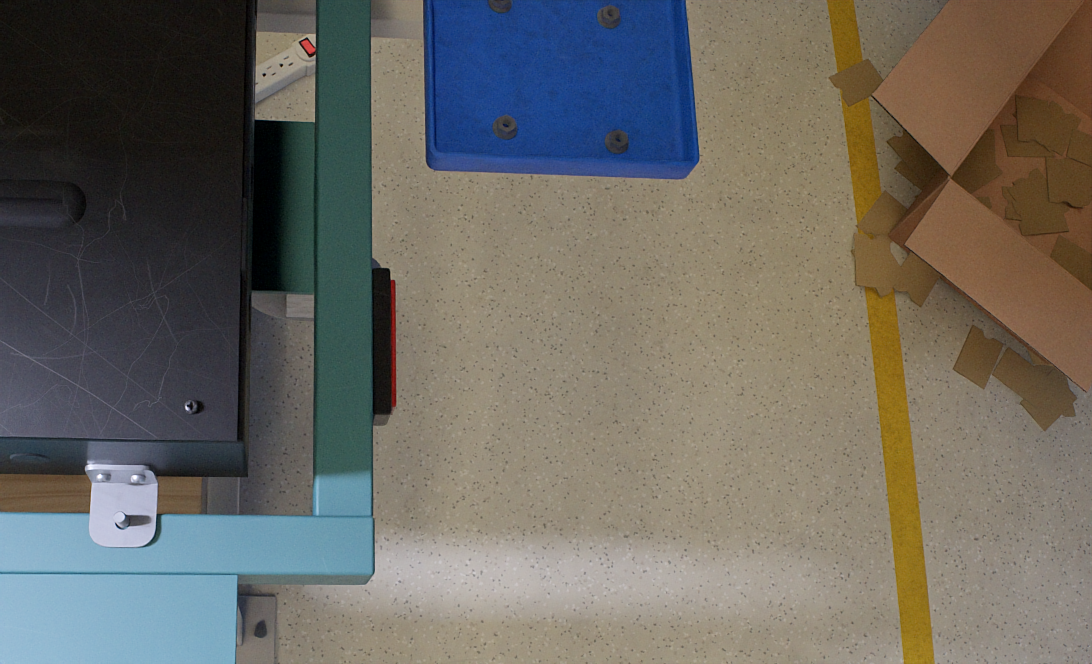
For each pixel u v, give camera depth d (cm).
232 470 69.3
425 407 159.5
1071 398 168.2
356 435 73.9
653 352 164.4
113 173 64.5
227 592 69.9
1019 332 144.5
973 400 167.1
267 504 154.4
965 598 160.0
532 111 81.1
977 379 167.7
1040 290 148.3
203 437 61.5
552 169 79.3
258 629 149.0
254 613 150.2
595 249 167.3
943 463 164.4
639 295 166.2
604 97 81.8
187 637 69.1
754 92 175.7
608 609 155.2
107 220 63.9
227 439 61.6
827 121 175.7
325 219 77.2
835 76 177.5
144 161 64.9
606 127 81.3
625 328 164.9
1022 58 159.1
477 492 157.4
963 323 169.9
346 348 75.2
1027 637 159.5
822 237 171.0
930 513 162.5
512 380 161.6
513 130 80.1
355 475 73.3
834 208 172.3
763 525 159.9
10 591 68.8
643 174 80.1
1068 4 162.2
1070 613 160.9
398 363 160.7
